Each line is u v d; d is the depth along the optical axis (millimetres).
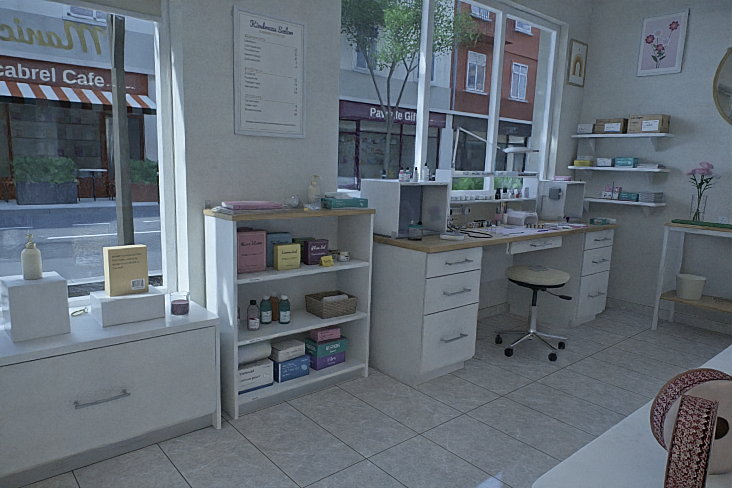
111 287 2000
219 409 2186
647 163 4050
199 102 2264
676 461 577
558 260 3725
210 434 2155
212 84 2289
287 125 2554
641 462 727
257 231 2326
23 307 1766
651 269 4096
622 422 841
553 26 4070
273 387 2437
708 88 3694
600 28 4236
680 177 3881
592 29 4287
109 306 1951
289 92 2533
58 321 1846
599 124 4123
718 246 3732
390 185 2687
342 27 16747
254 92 2412
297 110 2578
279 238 2476
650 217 4068
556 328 3732
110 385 1876
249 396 2337
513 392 2652
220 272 2262
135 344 1913
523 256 3944
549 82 4192
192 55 2213
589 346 3377
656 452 755
